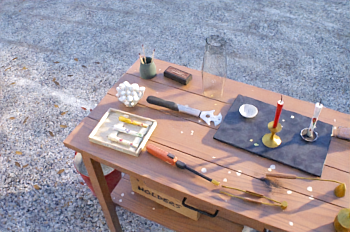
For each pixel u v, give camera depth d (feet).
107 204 4.354
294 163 3.181
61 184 6.145
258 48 8.983
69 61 8.843
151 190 4.373
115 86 4.105
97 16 10.483
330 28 9.693
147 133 3.477
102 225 5.566
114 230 4.863
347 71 8.257
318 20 10.052
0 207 5.767
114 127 3.538
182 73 4.098
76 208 5.805
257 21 10.017
